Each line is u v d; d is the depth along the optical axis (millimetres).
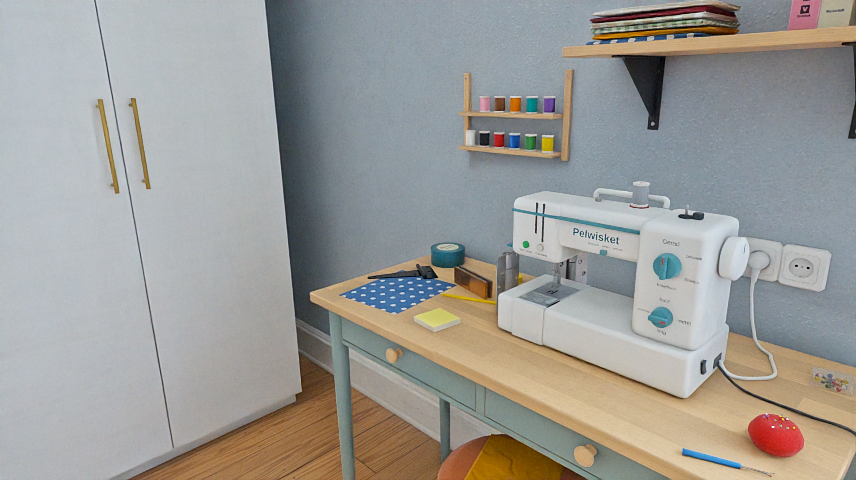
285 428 2075
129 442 1750
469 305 1309
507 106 1480
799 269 1061
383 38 1783
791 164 1036
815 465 757
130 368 1708
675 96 1161
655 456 780
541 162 1438
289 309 2073
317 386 2356
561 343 1057
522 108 1446
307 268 2462
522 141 1468
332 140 2112
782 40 824
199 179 1746
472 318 1237
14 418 1520
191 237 1763
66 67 1452
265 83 1839
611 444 829
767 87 1038
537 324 1091
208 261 1817
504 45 1447
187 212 1739
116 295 1640
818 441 805
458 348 1101
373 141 1931
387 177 1915
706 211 1163
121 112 1559
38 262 1489
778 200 1063
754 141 1072
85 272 1572
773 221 1077
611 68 1249
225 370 1935
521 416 1009
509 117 1417
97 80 1505
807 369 999
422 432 2033
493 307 1295
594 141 1316
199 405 1892
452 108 1627
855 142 961
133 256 1653
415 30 1671
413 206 1847
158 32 1587
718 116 1109
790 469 750
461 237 1711
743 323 1156
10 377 1495
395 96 1798
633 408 891
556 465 1173
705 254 846
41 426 1569
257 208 1904
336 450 1945
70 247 1534
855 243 991
